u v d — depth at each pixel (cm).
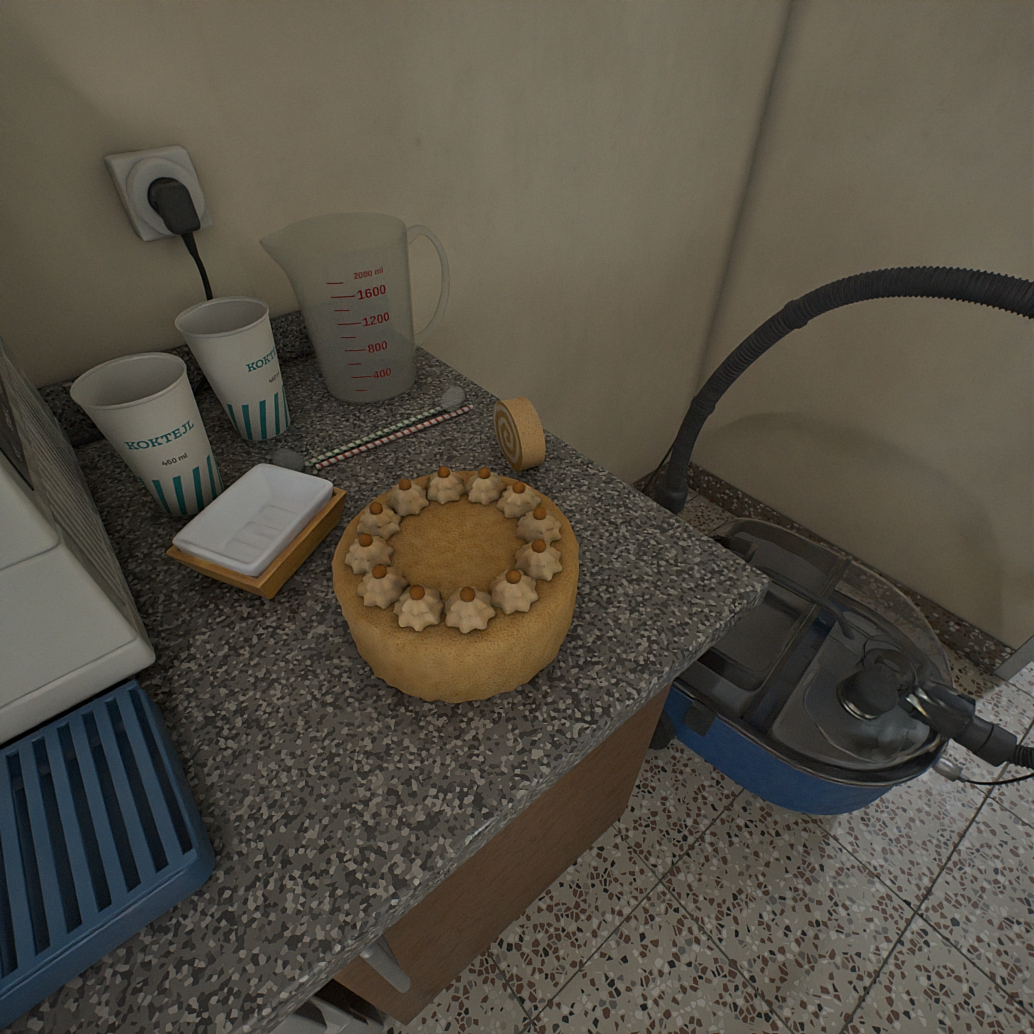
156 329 66.2
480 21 70.3
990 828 103.9
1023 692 123.3
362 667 42.5
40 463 37.4
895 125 97.6
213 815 35.2
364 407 68.6
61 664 35.0
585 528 52.7
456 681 38.3
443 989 80.7
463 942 72.0
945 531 121.1
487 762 37.1
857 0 94.3
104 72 52.3
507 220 88.4
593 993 88.3
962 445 111.4
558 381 117.3
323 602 47.1
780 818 106.0
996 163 89.9
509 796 35.6
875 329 114.3
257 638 44.6
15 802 35.7
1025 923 93.5
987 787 109.1
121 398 51.8
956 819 105.1
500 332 100.0
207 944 30.4
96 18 50.2
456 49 70.3
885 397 118.6
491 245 89.0
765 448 147.2
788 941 92.5
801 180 112.8
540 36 76.0
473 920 68.8
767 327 72.5
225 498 49.7
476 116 76.4
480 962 91.5
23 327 58.5
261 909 31.5
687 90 97.0
